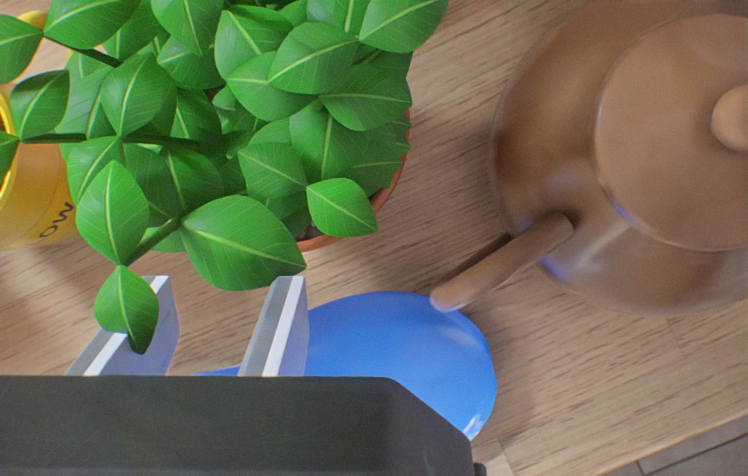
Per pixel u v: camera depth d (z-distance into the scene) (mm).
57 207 307
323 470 101
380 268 352
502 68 348
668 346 341
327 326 338
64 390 118
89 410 113
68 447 106
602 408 343
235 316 357
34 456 105
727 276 252
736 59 222
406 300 329
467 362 337
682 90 222
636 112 226
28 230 299
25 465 103
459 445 121
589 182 243
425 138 351
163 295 179
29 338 365
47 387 118
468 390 338
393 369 344
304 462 103
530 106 264
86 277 363
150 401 115
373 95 164
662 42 228
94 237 154
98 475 102
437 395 342
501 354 347
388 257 352
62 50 365
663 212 227
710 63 222
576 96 247
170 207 184
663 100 223
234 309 357
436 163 350
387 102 165
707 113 219
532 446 346
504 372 347
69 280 364
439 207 350
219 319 358
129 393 117
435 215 350
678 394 341
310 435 108
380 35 158
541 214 264
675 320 341
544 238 248
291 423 110
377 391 116
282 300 169
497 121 283
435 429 119
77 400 115
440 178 350
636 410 342
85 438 108
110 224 152
